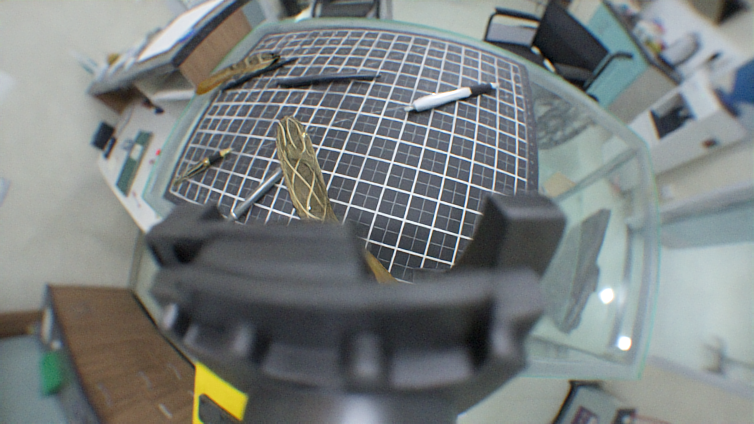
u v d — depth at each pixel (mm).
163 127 617
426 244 199
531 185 204
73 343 370
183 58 244
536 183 204
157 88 438
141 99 768
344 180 220
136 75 265
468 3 1816
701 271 730
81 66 408
